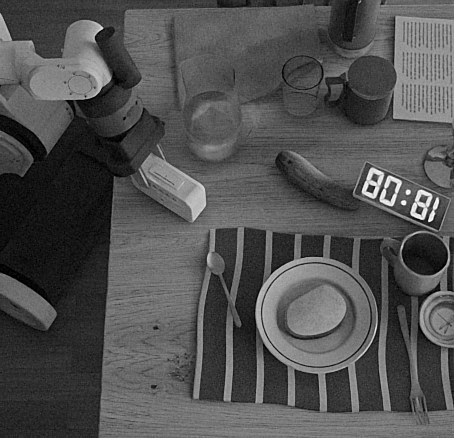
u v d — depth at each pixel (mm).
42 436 2136
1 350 2234
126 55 1334
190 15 1735
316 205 1552
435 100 1634
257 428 1384
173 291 1488
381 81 1539
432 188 1561
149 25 1732
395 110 1627
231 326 1456
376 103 1552
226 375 1421
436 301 1451
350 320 1449
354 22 1542
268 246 1518
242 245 1519
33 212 2186
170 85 1669
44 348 2233
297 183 1543
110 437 1384
